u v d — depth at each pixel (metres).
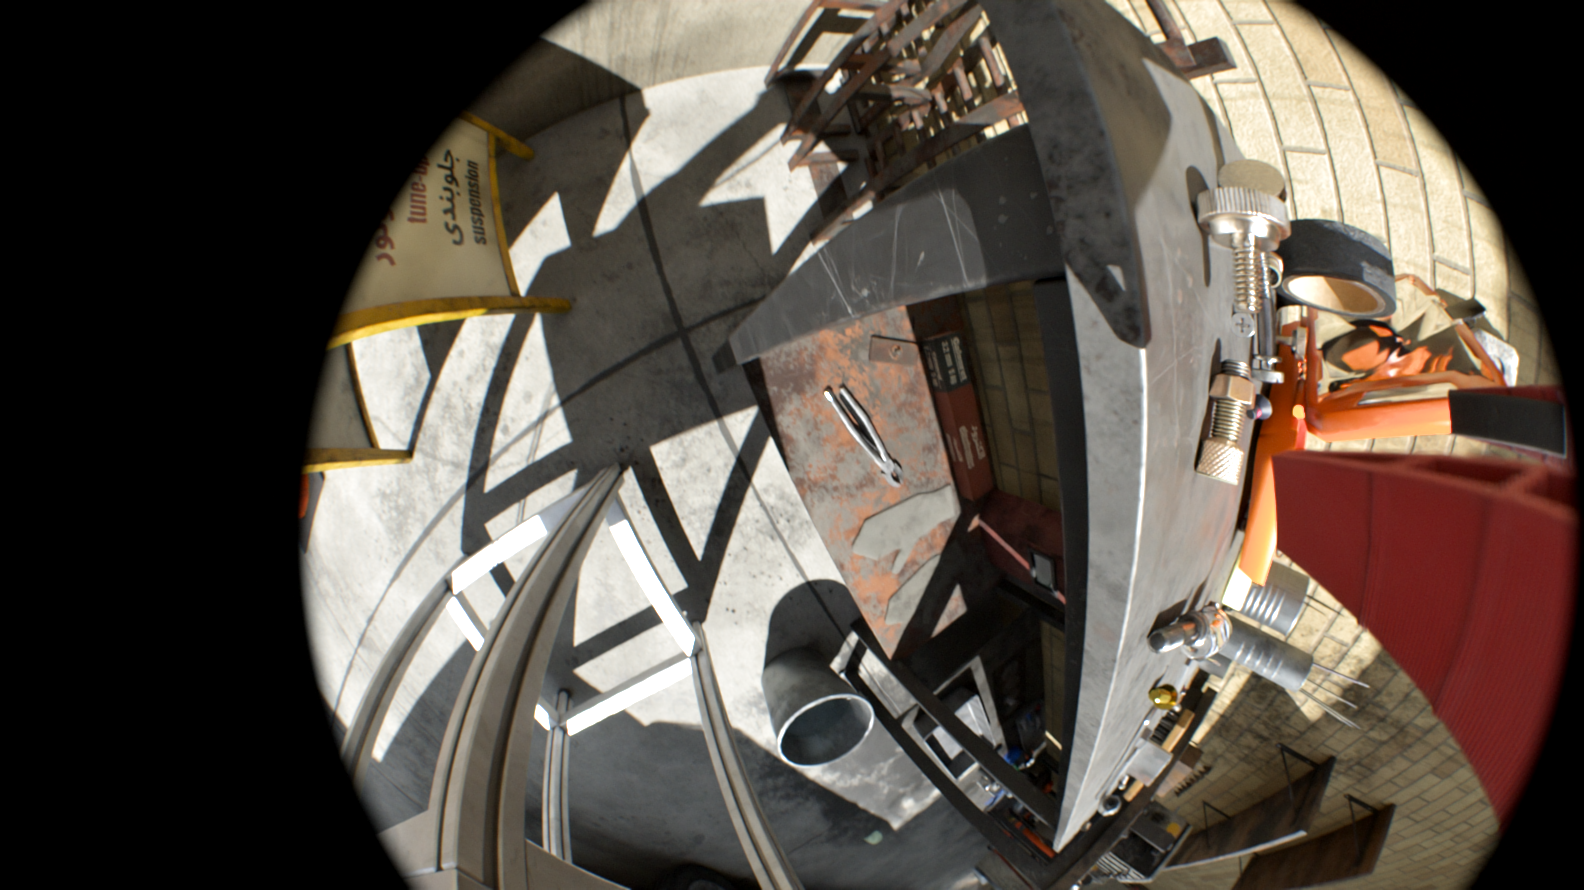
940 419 0.743
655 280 0.458
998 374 0.817
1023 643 1.205
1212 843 0.826
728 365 0.457
